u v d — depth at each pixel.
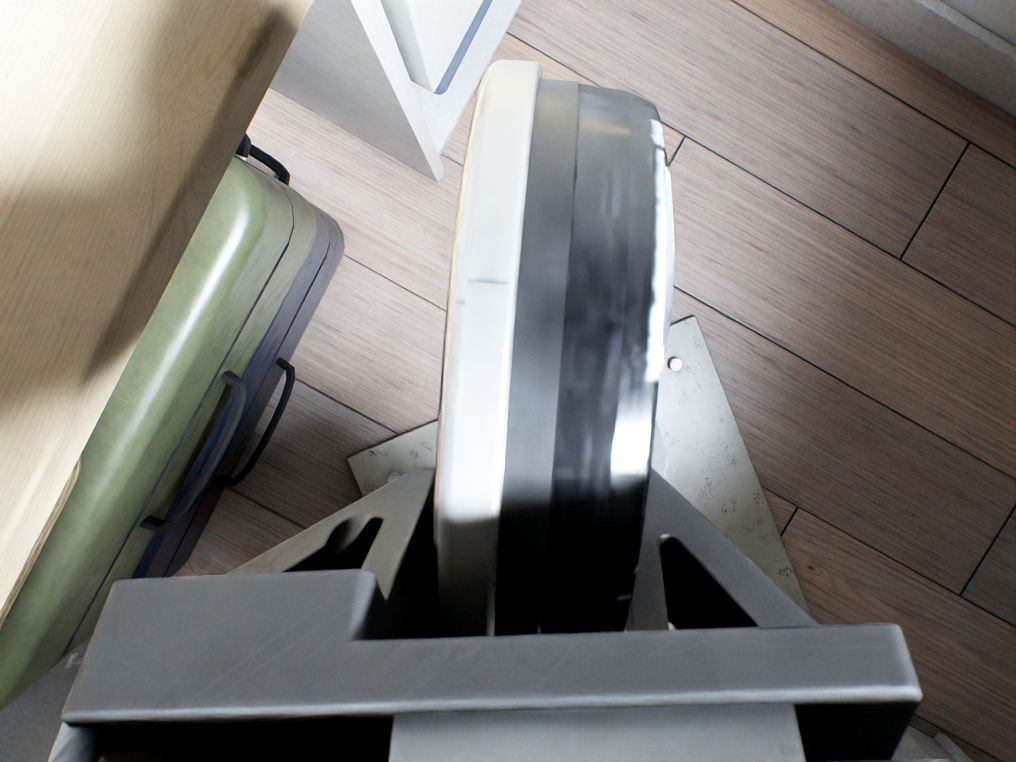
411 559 0.120
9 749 0.913
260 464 1.189
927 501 1.206
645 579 0.123
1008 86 1.089
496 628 0.123
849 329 1.180
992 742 1.245
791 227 1.164
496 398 0.105
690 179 1.156
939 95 1.149
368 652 0.092
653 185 0.116
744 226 1.163
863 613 1.222
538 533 0.112
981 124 1.153
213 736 0.098
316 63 0.707
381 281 1.165
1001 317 1.181
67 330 0.273
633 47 1.137
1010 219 1.167
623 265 0.110
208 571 1.204
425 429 1.174
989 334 1.183
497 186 0.110
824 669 0.085
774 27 1.137
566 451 0.108
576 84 0.134
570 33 1.134
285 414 1.182
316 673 0.091
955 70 1.120
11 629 0.725
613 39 1.136
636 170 0.116
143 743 0.098
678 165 1.154
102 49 0.265
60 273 0.271
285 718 0.091
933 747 1.189
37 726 0.965
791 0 1.134
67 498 0.709
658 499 0.134
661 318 0.110
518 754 0.085
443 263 1.163
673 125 1.148
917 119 1.152
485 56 1.070
